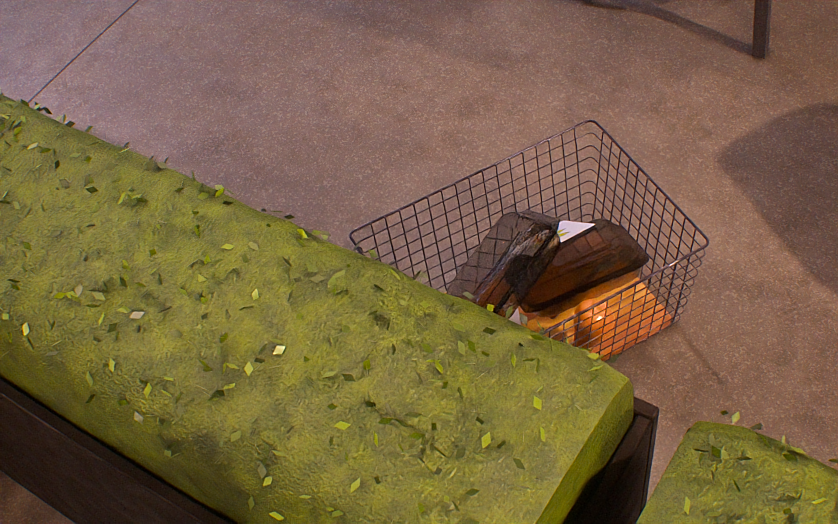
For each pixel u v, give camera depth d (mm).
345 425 1135
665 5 2486
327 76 2435
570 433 1126
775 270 2010
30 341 1276
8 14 2720
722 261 2034
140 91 2470
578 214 2133
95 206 1352
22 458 1631
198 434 1183
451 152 2261
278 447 1140
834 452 1773
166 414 1194
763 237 2059
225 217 1327
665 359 1918
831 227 2058
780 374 1876
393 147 2284
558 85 2352
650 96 2310
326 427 1144
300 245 1301
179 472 1244
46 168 1413
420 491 1092
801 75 2314
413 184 2217
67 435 1339
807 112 2246
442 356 1185
